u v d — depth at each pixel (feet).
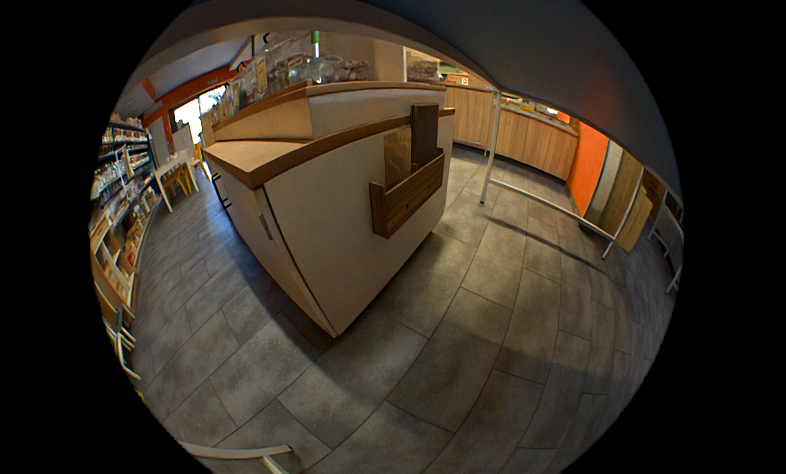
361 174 1.458
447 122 2.460
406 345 2.221
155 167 6.964
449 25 0.438
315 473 0.697
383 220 1.705
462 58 0.906
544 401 1.149
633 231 2.256
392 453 1.066
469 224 4.012
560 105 1.888
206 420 0.713
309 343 2.215
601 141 2.406
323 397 1.642
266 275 3.092
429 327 2.398
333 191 1.289
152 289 2.220
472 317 2.440
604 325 1.552
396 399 1.659
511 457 0.631
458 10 0.288
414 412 1.509
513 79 1.382
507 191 5.143
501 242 3.546
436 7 0.296
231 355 1.827
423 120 1.728
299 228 1.154
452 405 1.520
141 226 3.793
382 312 2.615
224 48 6.078
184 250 3.527
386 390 1.757
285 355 2.029
